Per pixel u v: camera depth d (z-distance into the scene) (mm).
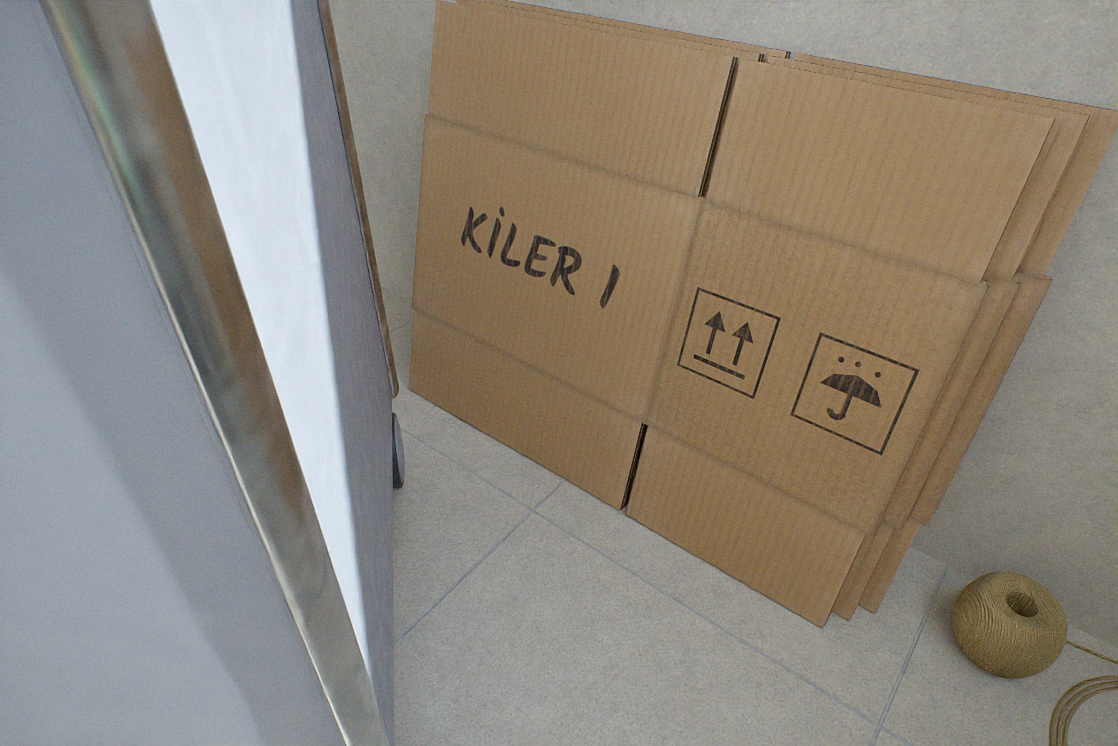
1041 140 404
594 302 622
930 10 434
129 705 270
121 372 180
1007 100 416
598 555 636
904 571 625
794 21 485
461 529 658
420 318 766
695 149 528
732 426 575
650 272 580
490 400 737
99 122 139
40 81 138
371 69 778
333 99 486
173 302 166
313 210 355
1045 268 440
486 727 517
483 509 677
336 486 330
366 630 368
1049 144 411
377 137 831
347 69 803
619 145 564
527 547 643
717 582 615
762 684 544
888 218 463
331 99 475
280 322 257
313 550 244
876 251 473
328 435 325
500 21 598
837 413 520
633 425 635
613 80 551
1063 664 557
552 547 643
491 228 670
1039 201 421
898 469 505
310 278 326
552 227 626
